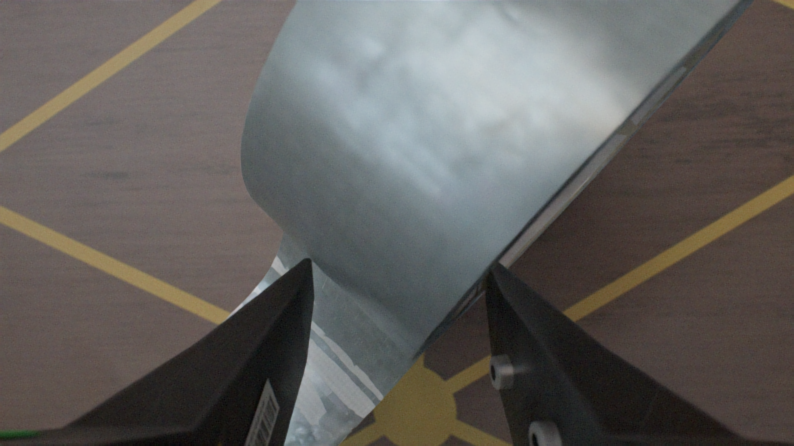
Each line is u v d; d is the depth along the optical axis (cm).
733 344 19.7
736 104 19.4
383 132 7.4
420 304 8.0
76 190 21.2
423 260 7.6
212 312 21.0
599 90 6.5
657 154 19.6
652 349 20.0
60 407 21.6
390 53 7.2
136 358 21.3
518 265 20.2
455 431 20.6
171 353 21.2
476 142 6.9
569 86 6.6
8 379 21.7
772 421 19.8
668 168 19.6
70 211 21.3
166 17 20.7
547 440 8.5
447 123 7.0
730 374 19.8
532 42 6.7
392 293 8.4
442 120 7.0
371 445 20.8
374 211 7.8
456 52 6.9
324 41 7.5
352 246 8.4
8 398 21.8
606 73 6.5
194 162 20.8
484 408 20.5
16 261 21.5
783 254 19.5
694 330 19.8
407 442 20.7
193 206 20.9
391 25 7.1
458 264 7.3
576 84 6.5
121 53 20.8
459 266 7.3
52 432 6.5
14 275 21.5
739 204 19.5
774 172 19.4
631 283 19.9
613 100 6.4
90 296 21.3
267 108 8.3
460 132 6.9
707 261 19.7
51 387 21.6
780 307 19.6
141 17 20.7
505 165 6.8
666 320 19.9
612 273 19.9
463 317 20.4
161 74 20.8
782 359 19.7
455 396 20.5
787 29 19.2
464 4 6.9
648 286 19.9
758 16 19.2
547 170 6.6
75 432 6.5
